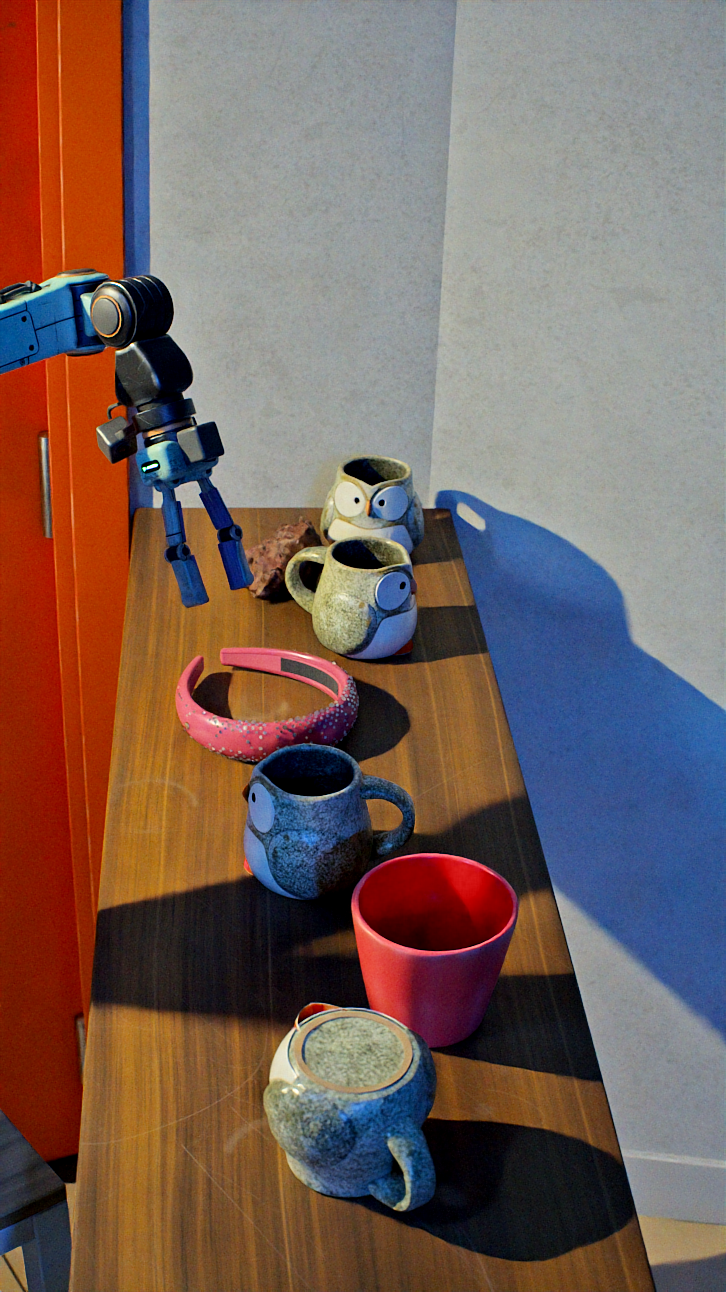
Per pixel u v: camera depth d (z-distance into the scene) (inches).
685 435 69.63
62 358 68.90
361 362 69.91
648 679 75.59
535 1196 39.97
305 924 48.80
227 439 71.28
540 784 79.35
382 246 67.43
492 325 68.85
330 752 50.23
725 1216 90.62
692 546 72.03
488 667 61.71
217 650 62.15
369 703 59.32
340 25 62.77
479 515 73.18
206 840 52.14
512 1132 41.84
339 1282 37.53
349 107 64.45
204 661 61.44
